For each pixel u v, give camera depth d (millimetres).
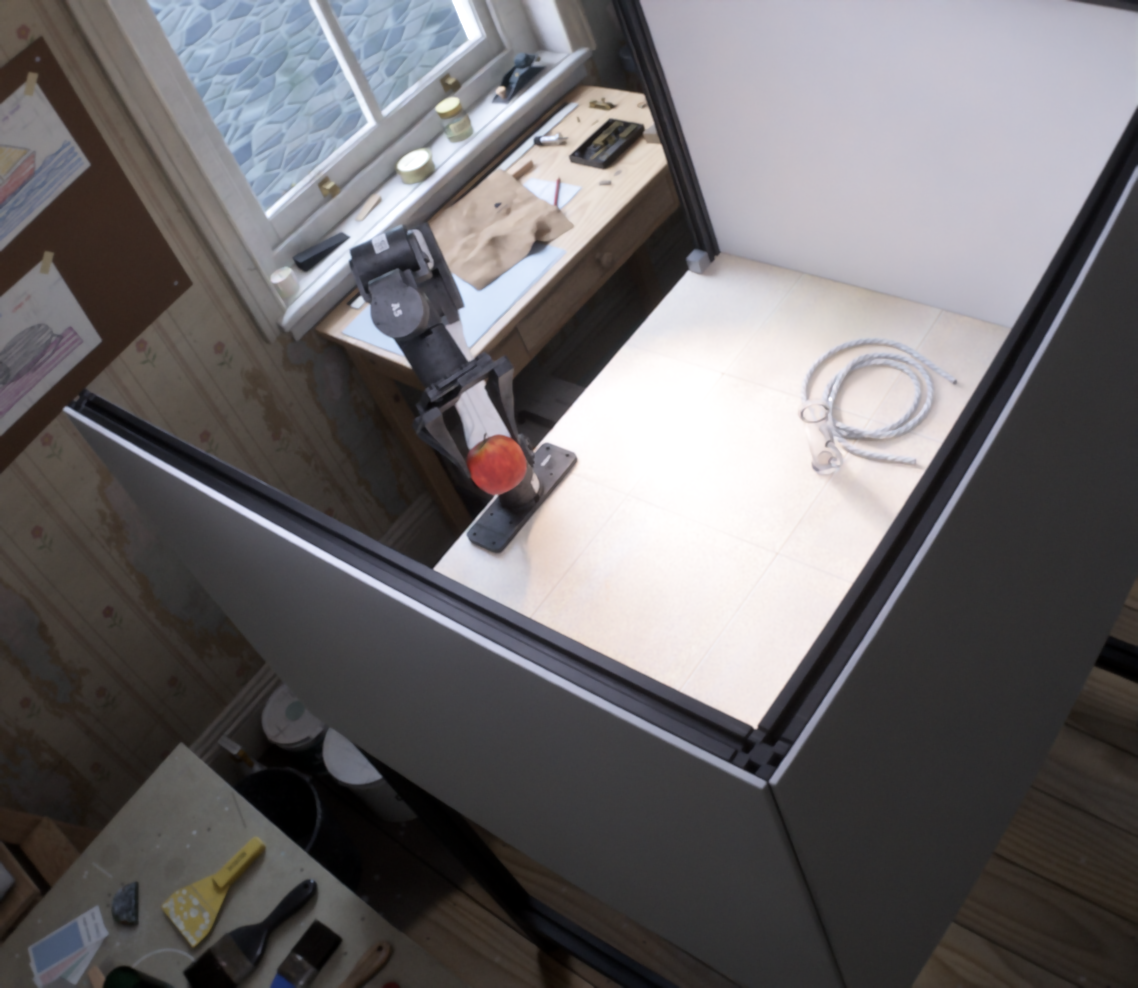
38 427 2227
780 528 1689
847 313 1918
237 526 1133
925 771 982
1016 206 1600
